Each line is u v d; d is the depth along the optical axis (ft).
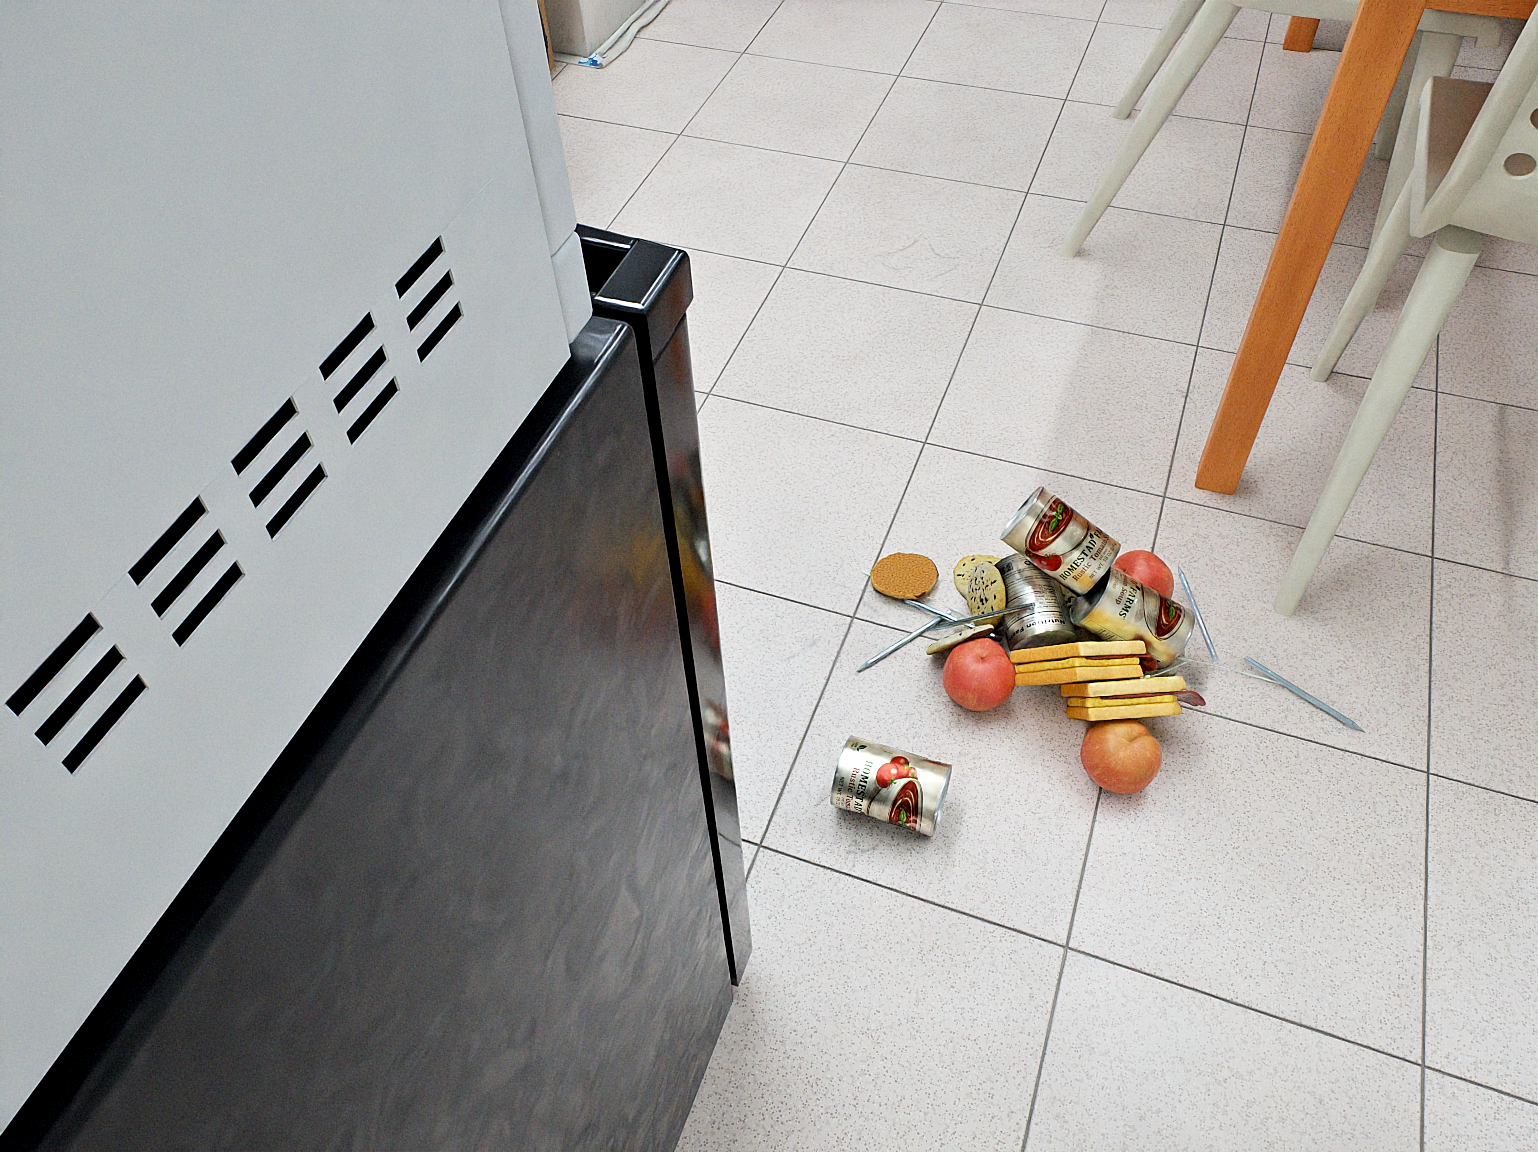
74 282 0.847
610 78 7.860
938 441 5.512
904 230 6.614
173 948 1.121
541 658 1.691
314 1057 1.371
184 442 0.985
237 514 1.066
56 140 0.807
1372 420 4.292
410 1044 1.603
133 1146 1.102
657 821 2.444
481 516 1.469
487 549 1.458
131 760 1.019
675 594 2.249
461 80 1.222
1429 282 4.013
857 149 7.177
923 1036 3.764
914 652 4.735
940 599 4.905
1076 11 8.211
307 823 1.237
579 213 6.847
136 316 0.906
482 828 1.647
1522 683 4.533
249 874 1.173
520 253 1.419
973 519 5.187
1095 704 4.183
